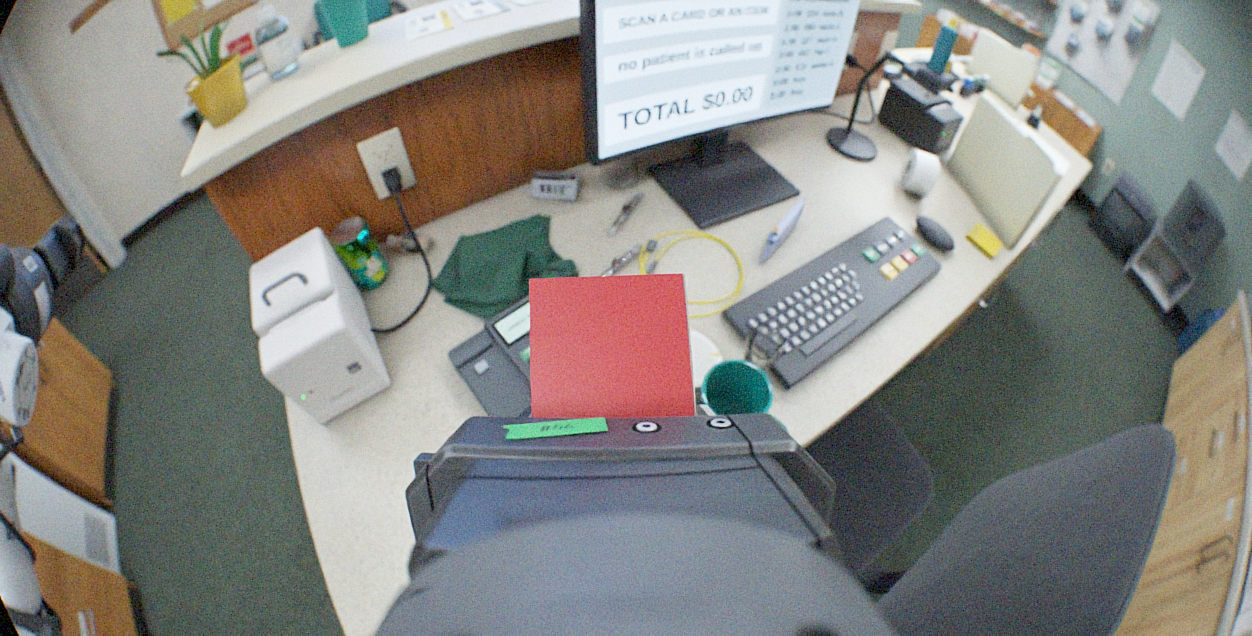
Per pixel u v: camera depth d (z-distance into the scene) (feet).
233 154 1.431
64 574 1.328
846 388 2.012
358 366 1.706
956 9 8.242
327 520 1.560
